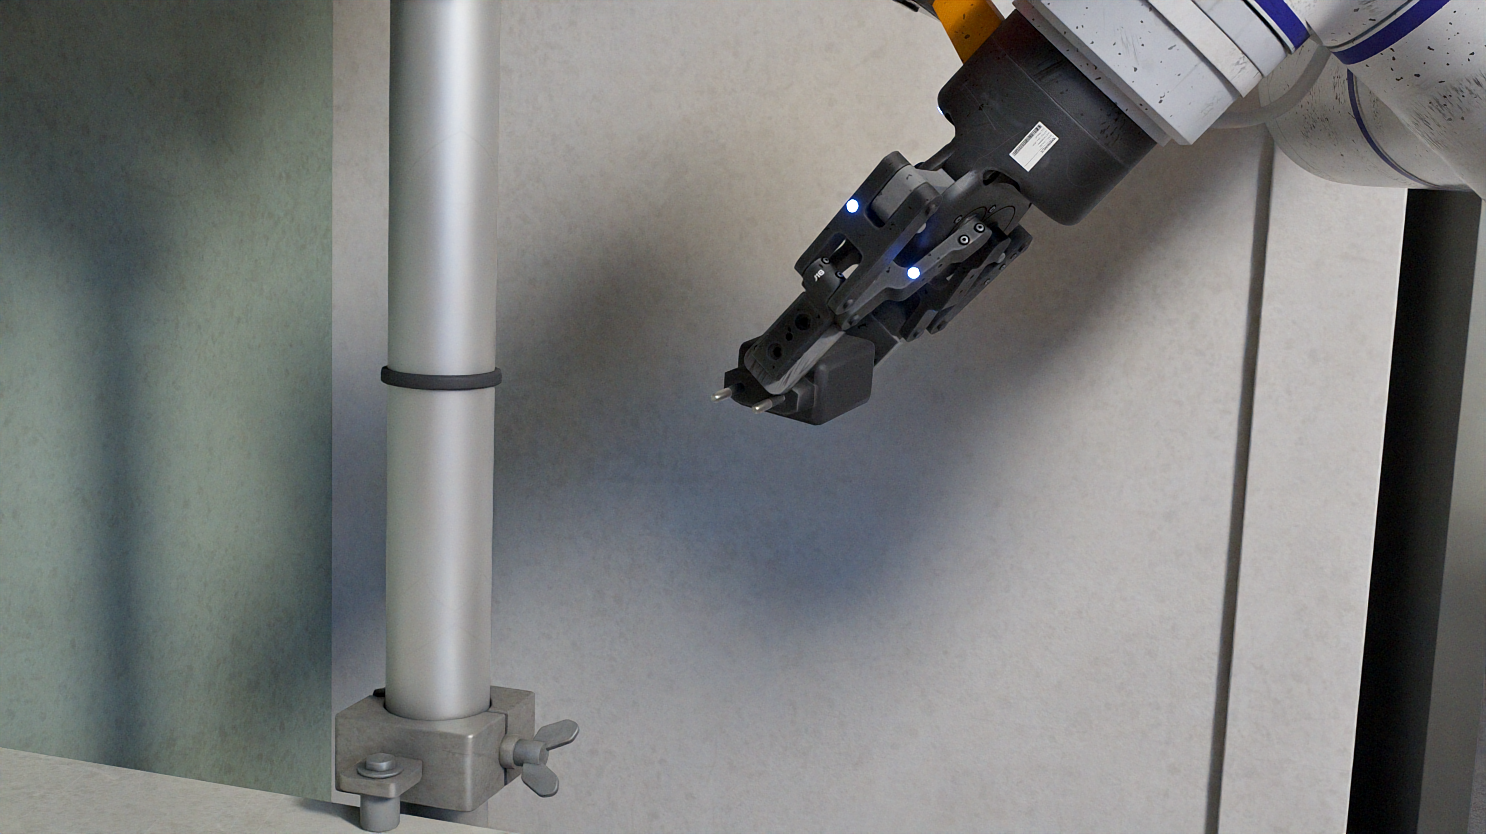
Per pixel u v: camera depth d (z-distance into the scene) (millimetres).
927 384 1094
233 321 1102
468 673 737
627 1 1120
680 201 1127
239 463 1122
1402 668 1568
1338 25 622
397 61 699
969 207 652
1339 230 998
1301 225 1004
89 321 970
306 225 1175
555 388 1172
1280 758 1049
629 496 1166
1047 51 630
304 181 1168
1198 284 1036
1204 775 1074
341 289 1211
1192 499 1054
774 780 1162
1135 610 1073
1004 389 1080
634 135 1131
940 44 1063
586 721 1199
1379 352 1001
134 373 1011
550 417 1176
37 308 928
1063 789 1103
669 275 1136
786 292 1114
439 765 721
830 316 654
